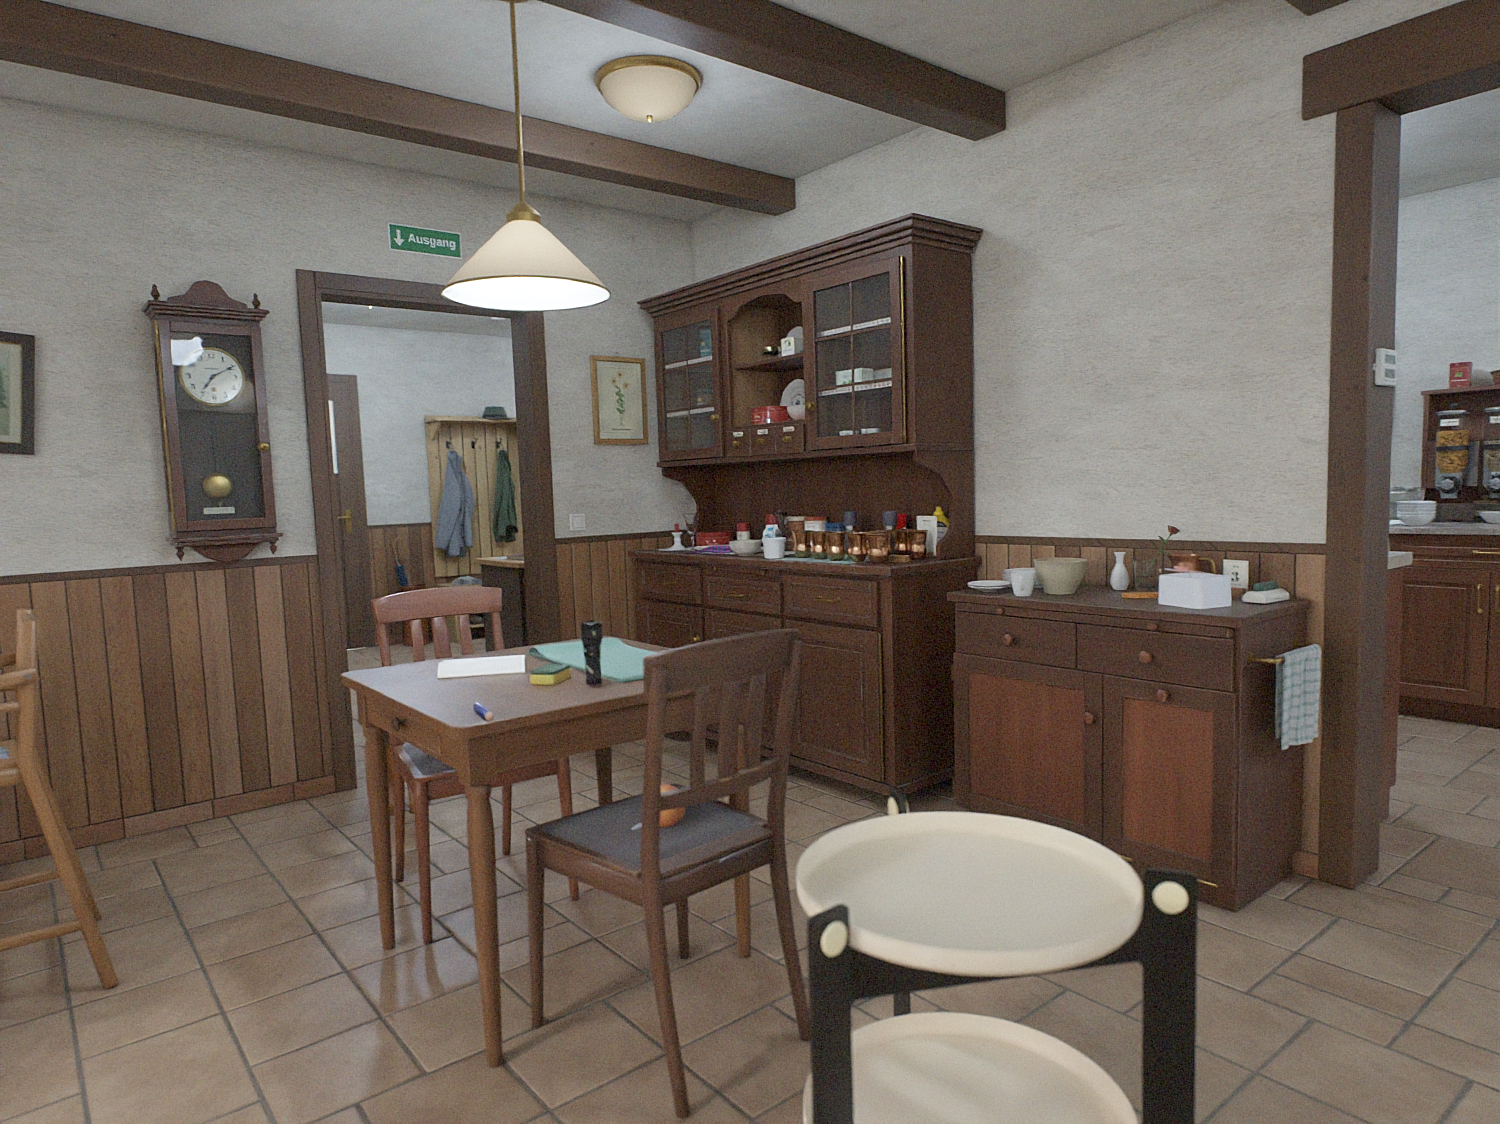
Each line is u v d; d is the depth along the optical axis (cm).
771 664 190.3
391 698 211.9
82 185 322.2
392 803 355.2
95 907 271.8
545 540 436.7
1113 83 300.5
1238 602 265.9
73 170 320.5
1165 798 260.9
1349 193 251.2
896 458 382.1
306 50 283.2
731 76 311.1
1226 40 273.1
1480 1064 186.8
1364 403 252.6
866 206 386.6
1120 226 302.7
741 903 236.6
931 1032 182.6
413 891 285.6
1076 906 146.2
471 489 788.5
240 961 245.7
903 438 335.1
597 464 453.6
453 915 268.4
